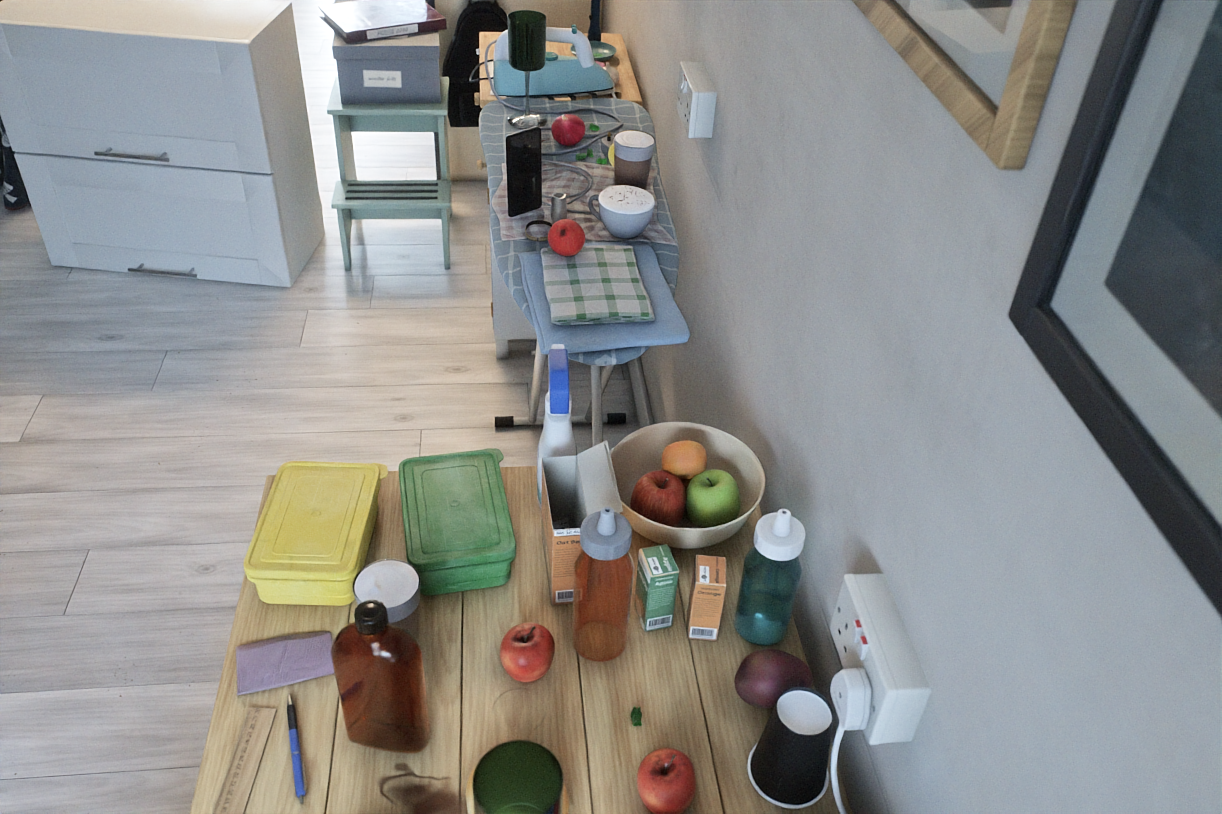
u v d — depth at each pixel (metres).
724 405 1.779
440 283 3.264
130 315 3.041
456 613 1.291
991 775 0.832
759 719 1.194
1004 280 0.788
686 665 1.248
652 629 1.283
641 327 1.587
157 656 2.112
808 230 1.275
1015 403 0.776
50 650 2.109
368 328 3.052
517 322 2.890
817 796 1.117
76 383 2.782
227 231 3.094
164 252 3.153
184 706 2.024
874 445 1.071
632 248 1.745
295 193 3.162
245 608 1.280
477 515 1.330
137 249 3.156
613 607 1.312
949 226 0.880
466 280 3.285
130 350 2.909
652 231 1.851
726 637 1.284
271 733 1.147
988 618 0.829
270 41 2.865
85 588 2.239
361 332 3.034
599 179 2.000
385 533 1.391
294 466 1.387
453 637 1.262
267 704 1.175
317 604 1.287
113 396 2.748
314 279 3.244
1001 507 0.803
